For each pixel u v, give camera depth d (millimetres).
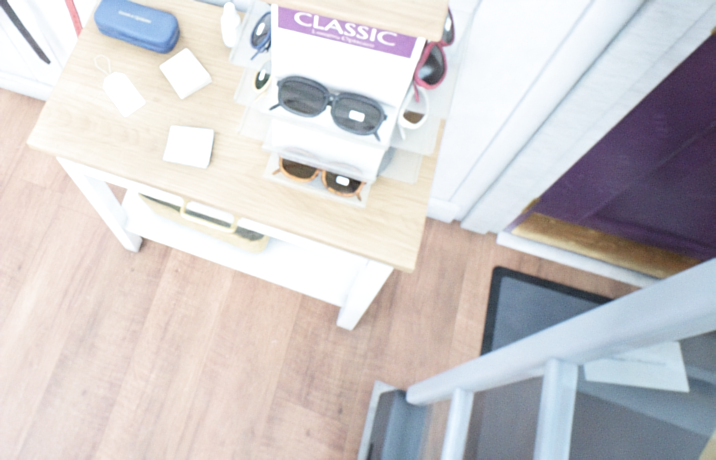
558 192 1466
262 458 1619
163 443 1667
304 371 1694
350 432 1616
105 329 1819
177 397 1712
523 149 1344
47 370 1792
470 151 1454
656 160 1223
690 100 1048
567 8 975
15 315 1875
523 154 1345
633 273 1679
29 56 1942
